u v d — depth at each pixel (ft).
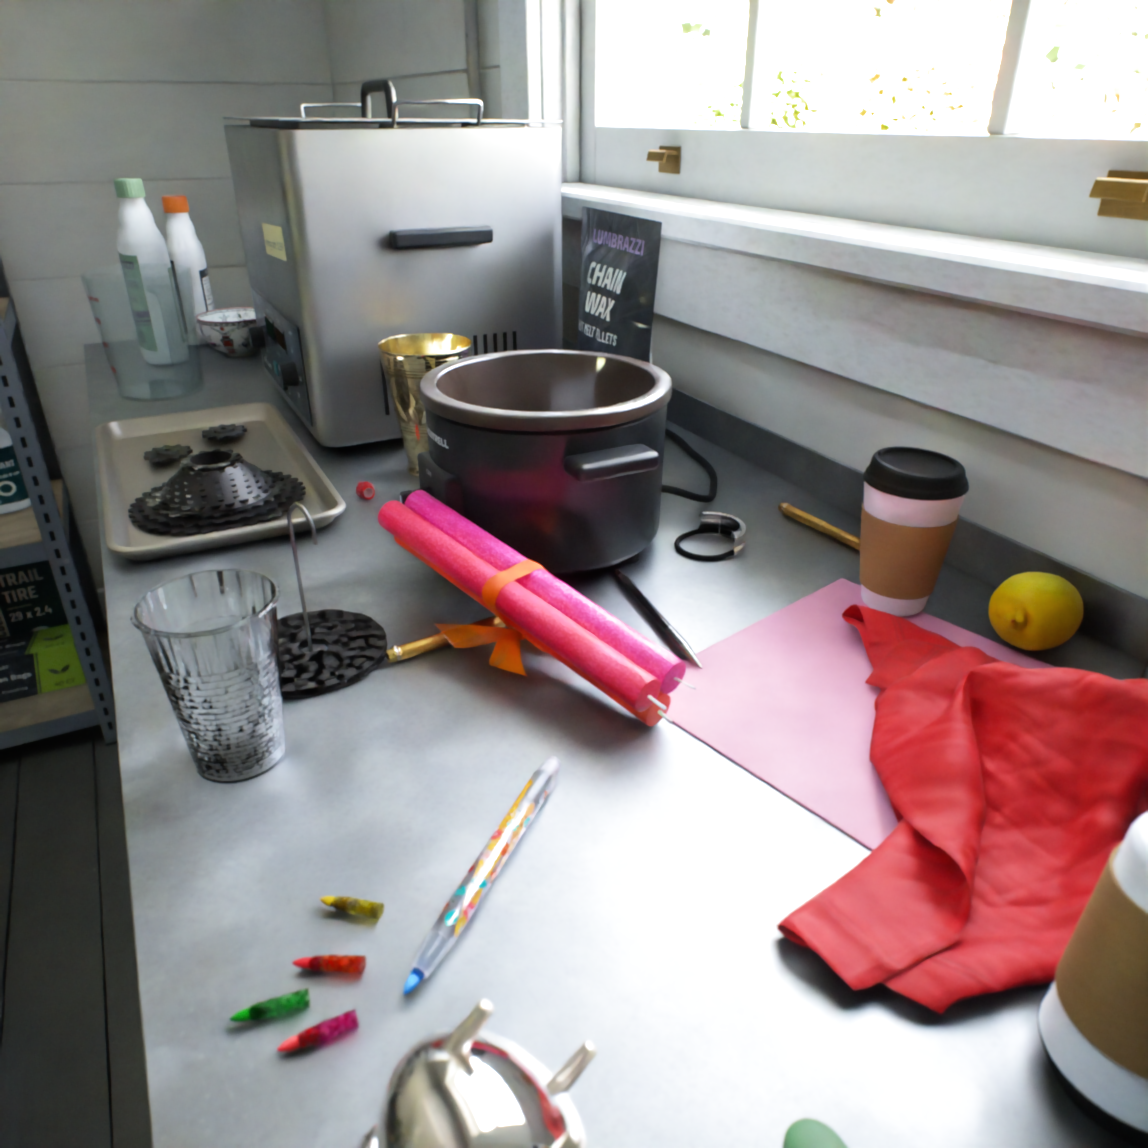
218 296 6.687
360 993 1.160
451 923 1.214
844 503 2.559
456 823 1.437
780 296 2.565
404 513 2.001
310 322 2.724
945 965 1.155
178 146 6.179
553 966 1.196
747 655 1.873
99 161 6.008
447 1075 0.832
